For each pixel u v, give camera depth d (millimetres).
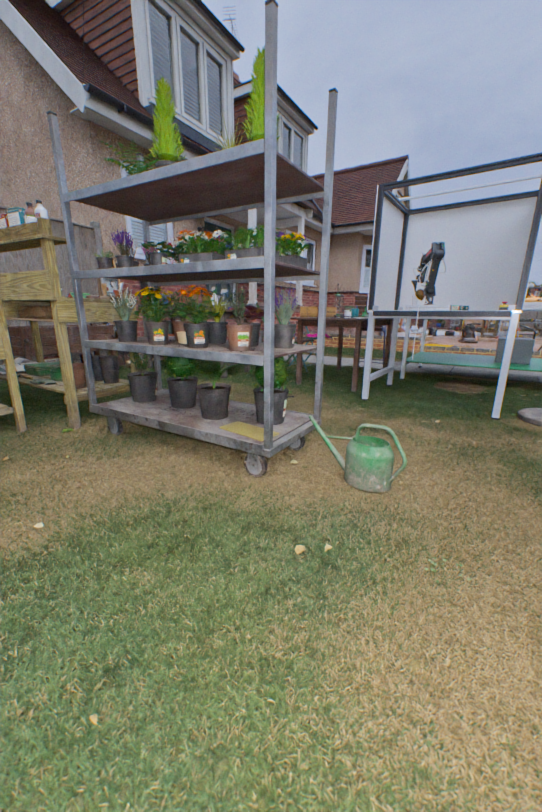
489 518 1380
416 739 668
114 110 4205
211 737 666
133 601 966
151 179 1540
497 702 738
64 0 5449
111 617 914
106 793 601
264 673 781
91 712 706
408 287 3560
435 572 1082
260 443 1580
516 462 1911
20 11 4380
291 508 1420
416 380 4166
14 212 2214
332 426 2460
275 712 715
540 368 3643
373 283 2908
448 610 952
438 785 608
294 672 785
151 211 2099
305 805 587
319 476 1713
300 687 755
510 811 583
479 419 2645
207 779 617
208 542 1207
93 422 2497
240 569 1074
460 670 800
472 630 896
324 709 712
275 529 1286
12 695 740
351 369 4926
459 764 640
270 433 1524
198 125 6098
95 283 4640
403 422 2557
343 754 651
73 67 4256
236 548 1199
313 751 654
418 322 19395
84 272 1928
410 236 3453
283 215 6415
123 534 1255
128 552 1147
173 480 1652
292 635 866
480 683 777
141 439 2180
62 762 633
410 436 2307
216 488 1580
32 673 777
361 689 755
